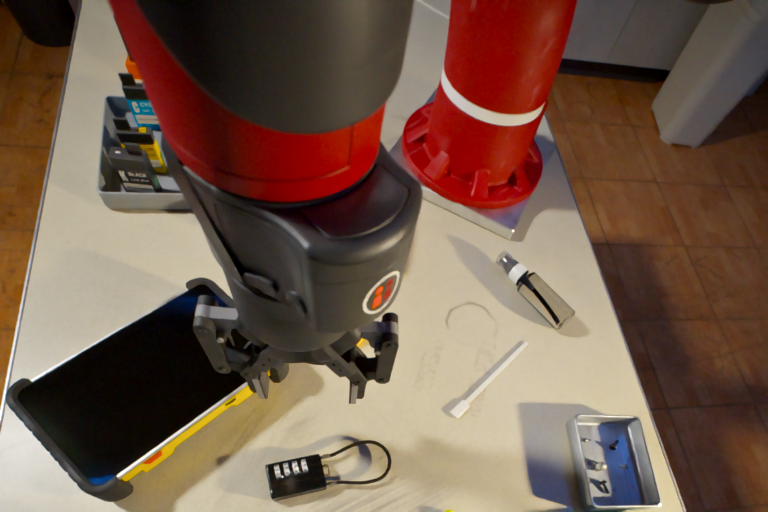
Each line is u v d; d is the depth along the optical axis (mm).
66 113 516
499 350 496
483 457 445
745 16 1615
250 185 138
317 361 282
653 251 1781
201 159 134
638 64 2070
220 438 408
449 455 440
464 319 503
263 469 405
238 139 123
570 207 600
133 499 377
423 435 443
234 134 122
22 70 1581
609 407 492
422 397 458
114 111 521
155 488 383
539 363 498
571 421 460
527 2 390
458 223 556
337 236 146
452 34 443
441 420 452
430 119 535
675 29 1951
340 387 447
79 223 466
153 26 100
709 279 1775
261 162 130
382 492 415
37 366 405
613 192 1872
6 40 1619
